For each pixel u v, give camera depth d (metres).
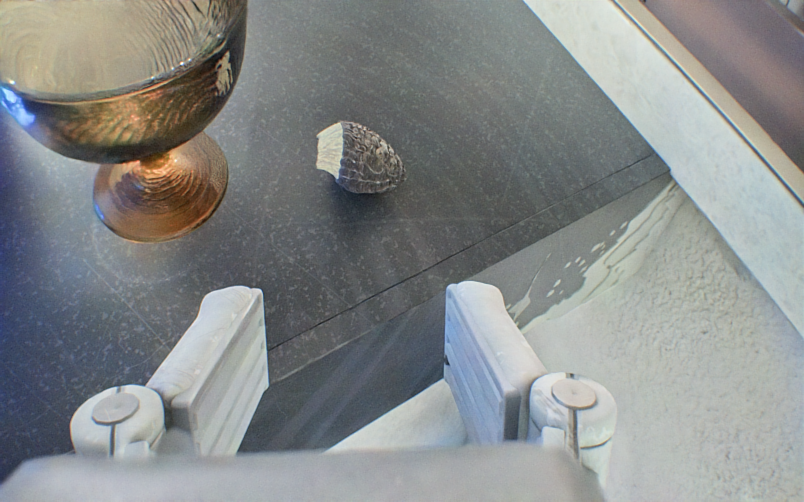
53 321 0.249
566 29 0.399
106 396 0.093
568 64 0.396
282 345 0.258
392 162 0.300
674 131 0.343
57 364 0.239
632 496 0.549
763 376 0.376
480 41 0.397
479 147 0.341
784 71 0.284
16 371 0.235
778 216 0.296
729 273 0.380
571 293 0.412
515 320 0.382
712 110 0.316
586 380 0.100
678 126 0.339
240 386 0.120
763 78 0.296
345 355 0.270
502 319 0.121
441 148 0.337
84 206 0.283
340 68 0.363
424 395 0.621
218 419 0.106
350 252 0.289
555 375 0.101
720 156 0.319
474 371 0.116
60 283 0.259
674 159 0.349
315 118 0.336
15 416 0.225
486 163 0.335
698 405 0.439
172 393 0.096
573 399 0.094
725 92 0.319
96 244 0.273
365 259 0.288
